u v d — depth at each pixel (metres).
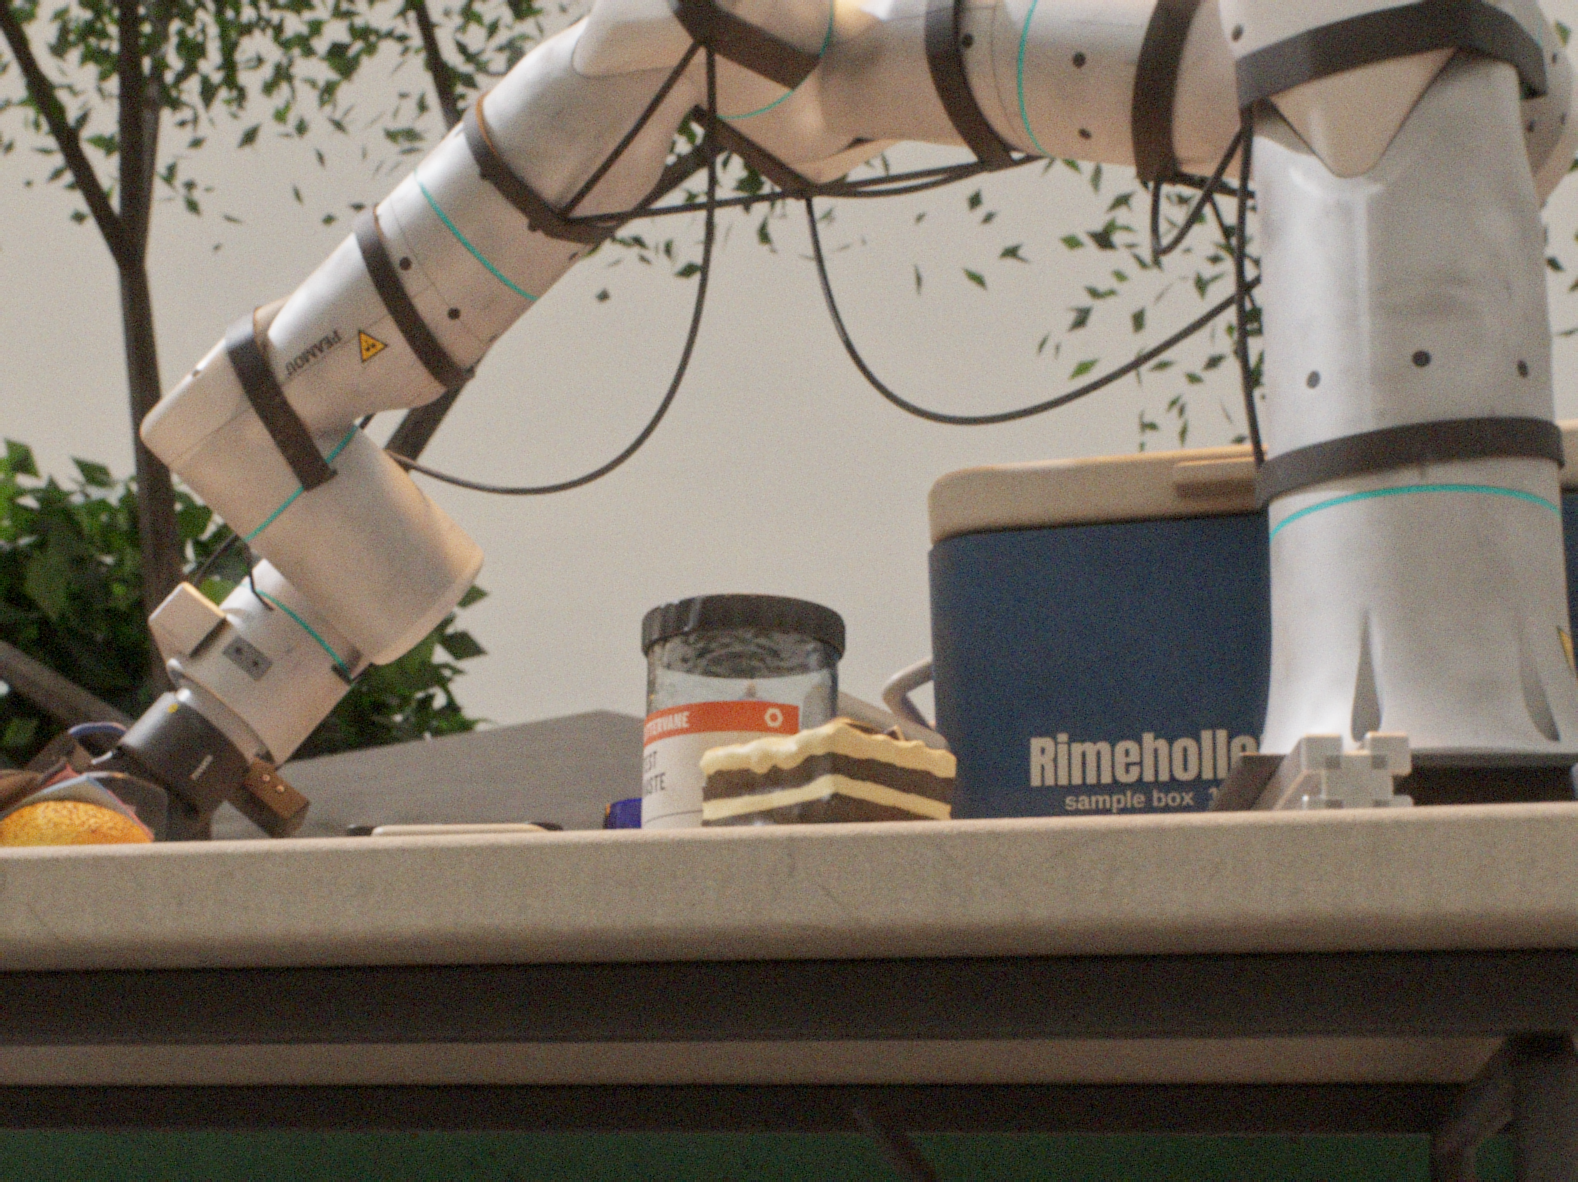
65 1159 1.818
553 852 0.879
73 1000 0.978
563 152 1.328
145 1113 1.568
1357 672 0.982
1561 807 0.797
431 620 1.441
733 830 0.866
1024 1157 1.643
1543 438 1.004
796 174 1.403
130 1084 1.571
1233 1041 1.175
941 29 1.253
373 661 1.476
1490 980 0.845
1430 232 1.009
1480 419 0.988
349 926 0.893
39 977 0.984
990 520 1.275
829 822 0.878
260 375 1.386
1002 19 1.236
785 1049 1.257
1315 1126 1.387
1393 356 1.002
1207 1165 1.612
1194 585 1.236
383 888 0.893
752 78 1.310
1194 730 1.223
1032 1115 1.428
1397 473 0.992
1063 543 1.259
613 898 0.870
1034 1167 1.640
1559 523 1.015
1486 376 0.998
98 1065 1.433
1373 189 1.020
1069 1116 1.423
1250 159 1.108
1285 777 0.916
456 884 0.886
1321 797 0.874
